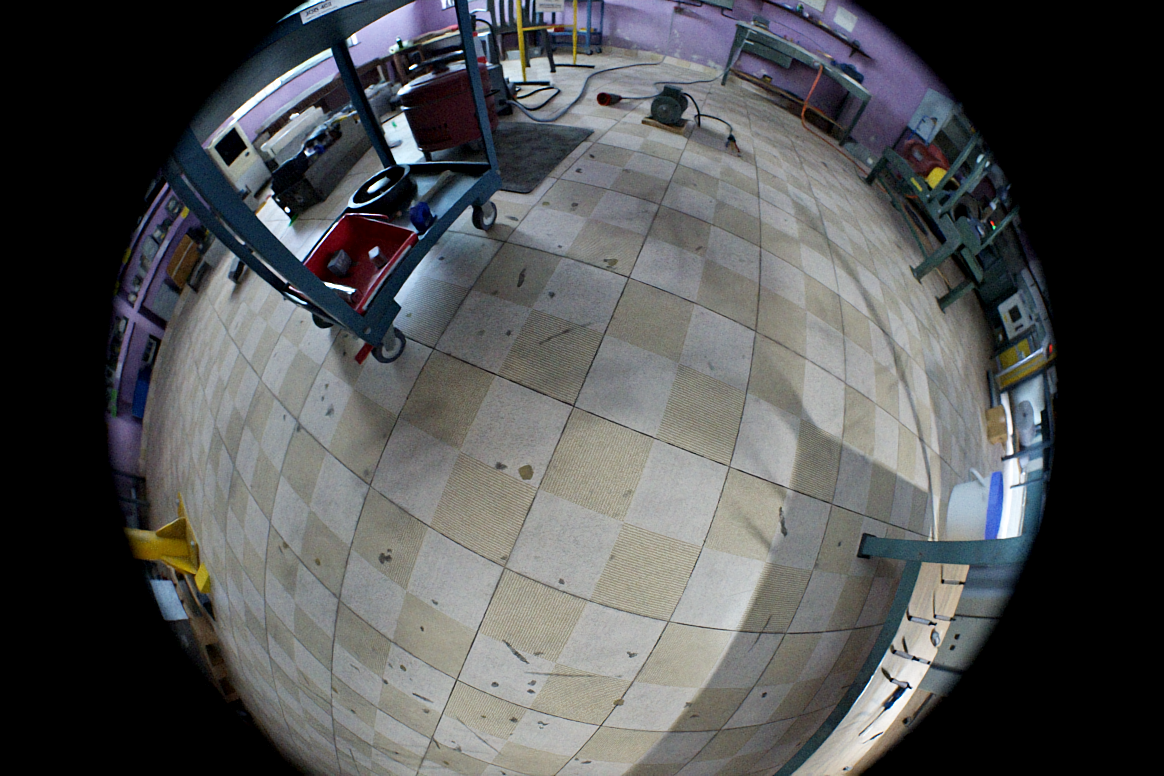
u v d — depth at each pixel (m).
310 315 0.540
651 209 0.636
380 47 0.966
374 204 0.426
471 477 0.444
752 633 0.355
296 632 0.288
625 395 0.489
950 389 0.523
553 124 0.794
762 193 0.709
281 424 0.451
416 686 0.301
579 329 0.525
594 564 0.407
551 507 0.433
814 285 0.591
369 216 0.366
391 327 0.438
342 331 0.523
